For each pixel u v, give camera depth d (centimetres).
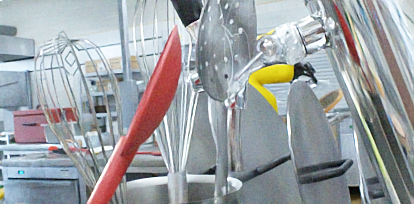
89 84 698.8
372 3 31.1
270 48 31.9
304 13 516.5
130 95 293.5
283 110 553.2
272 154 64.4
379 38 31.1
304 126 56.6
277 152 66.6
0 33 737.9
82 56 702.6
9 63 779.6
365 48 31.6
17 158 259.0
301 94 58.3
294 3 544.3
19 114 366.2
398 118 31.3
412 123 30.9
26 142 364.4
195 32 36.6
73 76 713.2
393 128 31.6
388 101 31.4
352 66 32.6
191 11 36.3
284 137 72.3
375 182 56.5
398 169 32.1
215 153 63.6
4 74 711.9
